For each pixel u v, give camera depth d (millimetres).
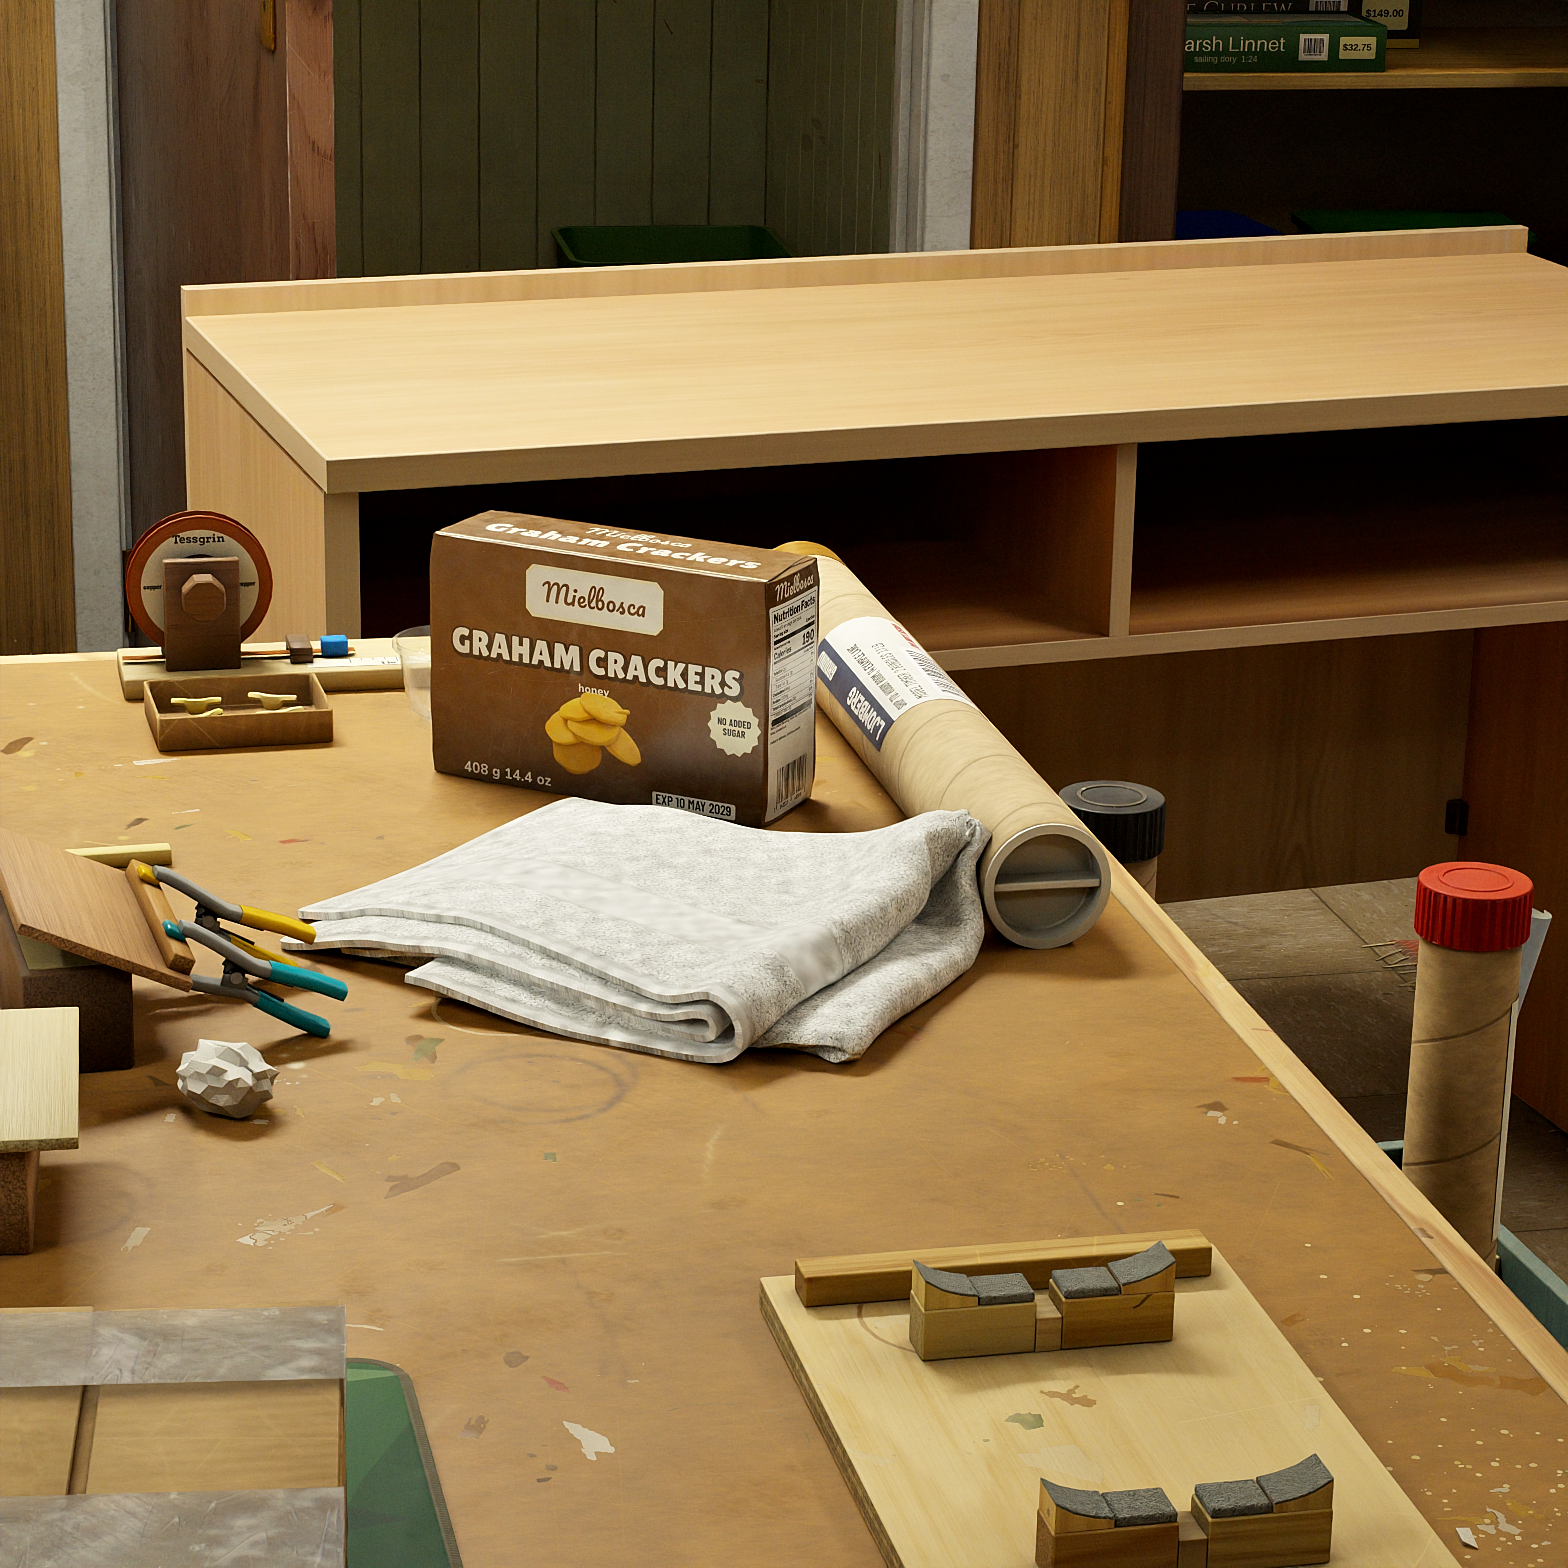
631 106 5512
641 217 5564
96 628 4213
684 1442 1310
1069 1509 1192
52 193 4077
